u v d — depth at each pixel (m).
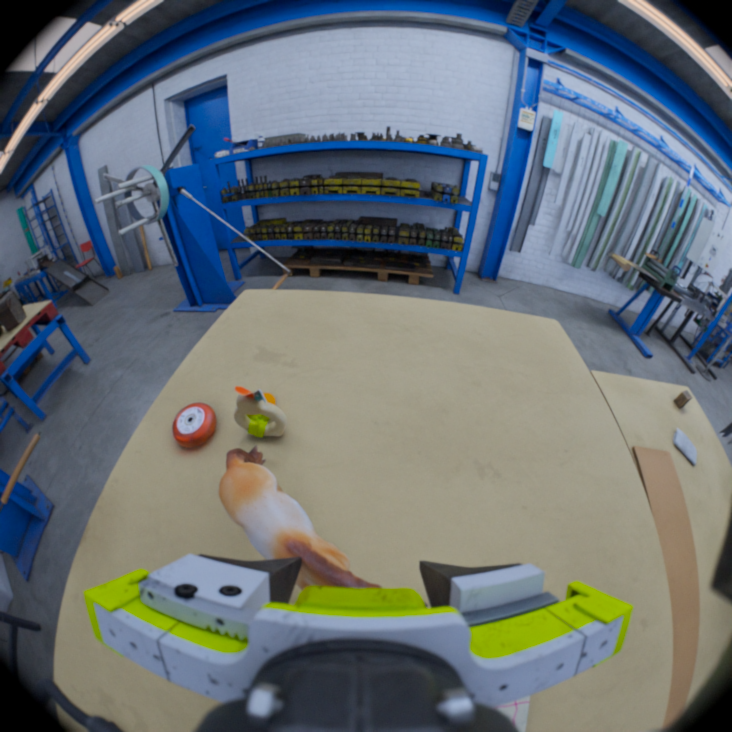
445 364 0.447
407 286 2.494
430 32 1.090
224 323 0.515
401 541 0.246
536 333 0.537
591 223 2.050
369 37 1.180
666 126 0.924
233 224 3.076
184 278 1.966
